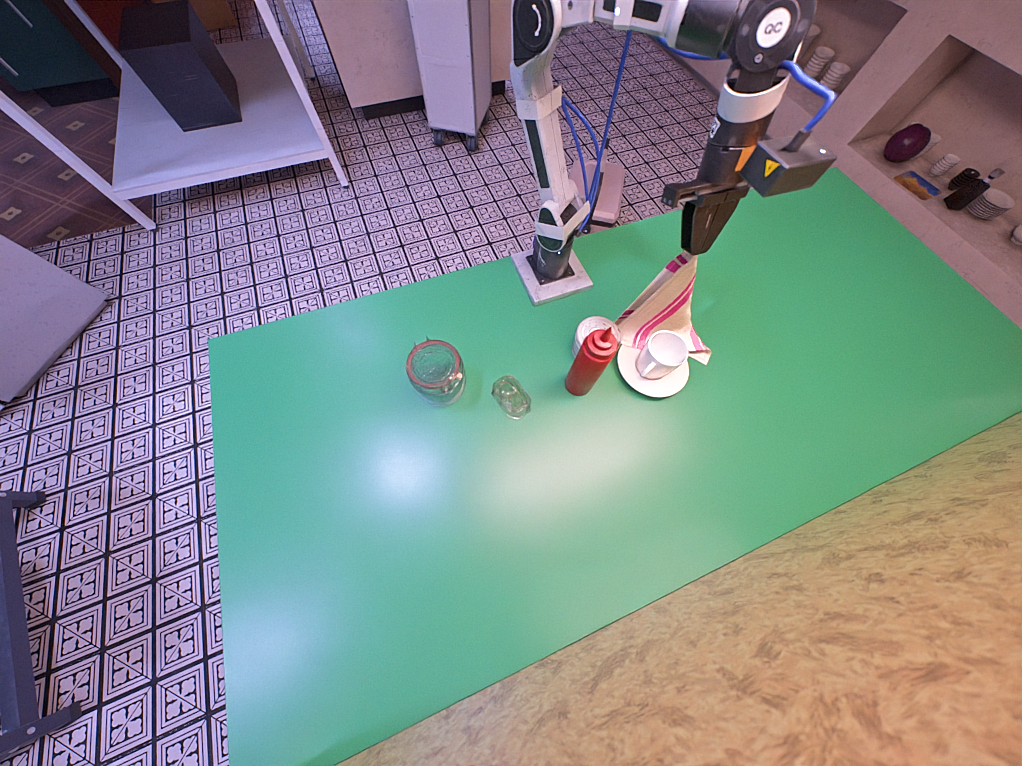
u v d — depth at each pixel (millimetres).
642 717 292
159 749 944
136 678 1004
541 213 580
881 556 380
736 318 729
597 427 618
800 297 759
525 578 517
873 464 609
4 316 1223
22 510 1174
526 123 488
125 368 1401
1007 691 195
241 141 1657
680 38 332
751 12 293
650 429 621
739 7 300
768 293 760
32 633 1038
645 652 388
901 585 320
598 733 295
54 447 1263
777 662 290
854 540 440
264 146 1648
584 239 806
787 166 306
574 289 723
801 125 1971
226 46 2002
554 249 631
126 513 1182
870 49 1841
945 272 806
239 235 1713
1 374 1251
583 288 731
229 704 446
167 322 1496
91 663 1014
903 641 258
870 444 624
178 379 1390
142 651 1030
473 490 566
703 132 2212
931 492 483
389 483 566
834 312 745
